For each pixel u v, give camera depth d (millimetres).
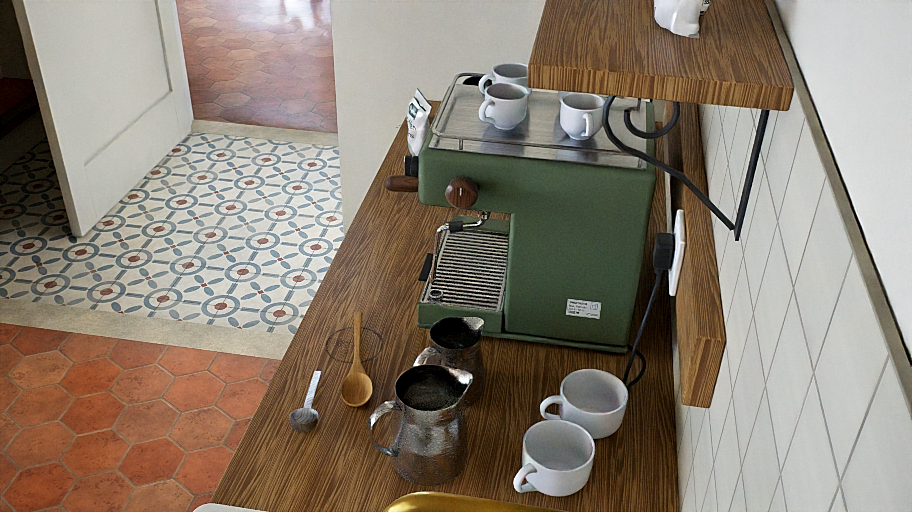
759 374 780
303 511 1133
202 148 3864
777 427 696
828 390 576
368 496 1155
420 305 1397
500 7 2020
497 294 1435
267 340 2811
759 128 887
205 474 2354
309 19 5223
